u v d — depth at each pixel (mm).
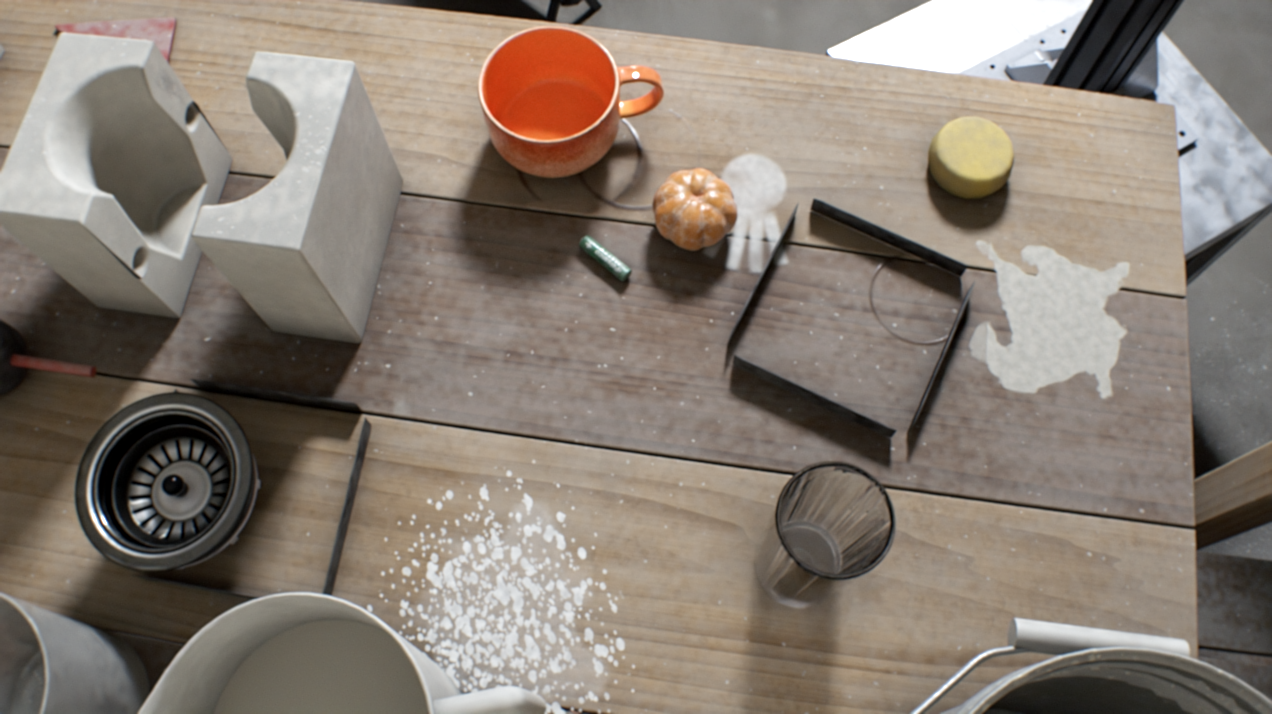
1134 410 720
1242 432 1600
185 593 673
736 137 796
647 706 650
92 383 725
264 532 688
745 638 665
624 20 1871
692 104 807
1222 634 985
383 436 712
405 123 800
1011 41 1287
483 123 800
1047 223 772
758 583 678
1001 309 747
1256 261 1705
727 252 762
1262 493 700
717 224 730
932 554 684
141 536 631
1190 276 1415
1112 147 796
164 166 729
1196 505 793
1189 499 697
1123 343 738
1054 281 754
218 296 749
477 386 725
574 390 724
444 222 770
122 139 687
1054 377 728
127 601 671
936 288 752
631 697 652
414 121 801
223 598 672
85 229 609
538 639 664
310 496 697
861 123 801
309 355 733
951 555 684
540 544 686
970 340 738
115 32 827
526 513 693
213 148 753
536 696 562
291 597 502
